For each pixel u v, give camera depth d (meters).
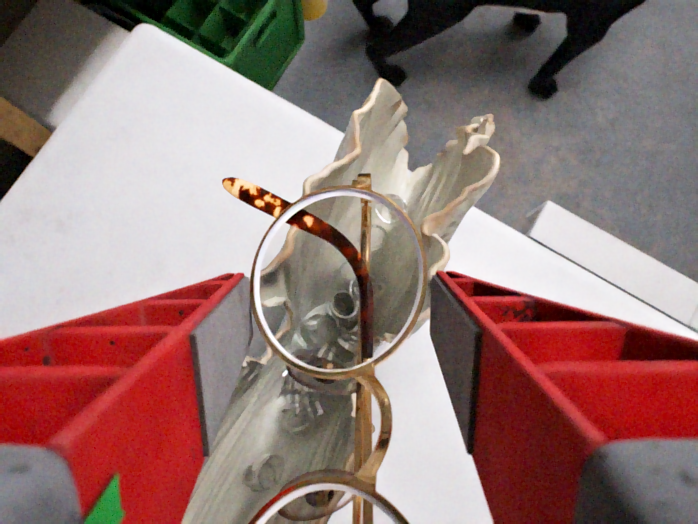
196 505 0.227
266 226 0.355
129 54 0.379
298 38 1.281
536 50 1.330
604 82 1.315
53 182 0.359
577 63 1.324
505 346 0.061
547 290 0.349
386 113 0.212
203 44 1.233
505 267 0.351
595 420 0.057
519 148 1.276
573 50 1.099
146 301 0.086
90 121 0.369
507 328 0.069
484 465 0.070
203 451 0.077
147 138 0.367
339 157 0.186
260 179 0.362
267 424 0.292
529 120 1.291
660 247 1.230
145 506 0.055
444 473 0.325
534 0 0.961
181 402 0.067
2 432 0.057
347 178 0.222
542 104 1.300
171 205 0.357
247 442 0.274
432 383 0.336
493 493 0.066
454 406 0.086
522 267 0.352
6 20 1.050
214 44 1.196
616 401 0.056
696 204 1.253
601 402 0.056
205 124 0.369
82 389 0.056
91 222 0.354
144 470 0.055
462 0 0.961
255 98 0.374
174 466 0.065
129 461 0.052
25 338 0.068
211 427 0.078
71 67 0.934
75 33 0.947
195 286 0.097
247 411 0.258
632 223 1.241
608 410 0.056
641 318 0.346
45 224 0.353
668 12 1.357
